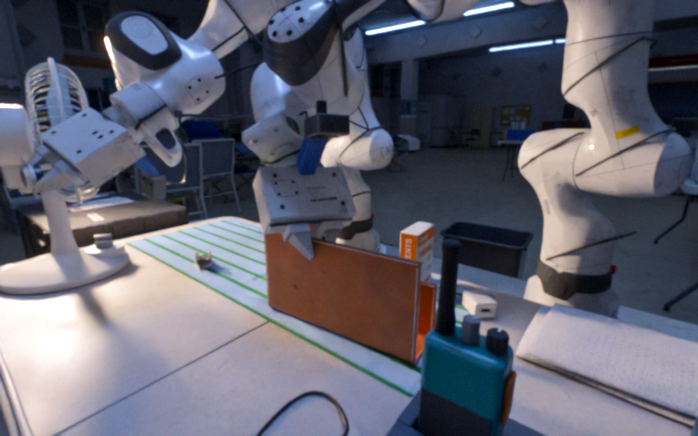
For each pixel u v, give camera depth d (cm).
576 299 62.0
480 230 187.9
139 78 56.1
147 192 61.1
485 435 23.5
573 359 40.4
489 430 23.2
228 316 53.0
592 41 52.1
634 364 39.1
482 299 52.7
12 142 57.2
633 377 37.5
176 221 116.4
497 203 464.6
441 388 25.1
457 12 49.8
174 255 77.6
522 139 612.4
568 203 62.0
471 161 997.0
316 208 46.4
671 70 1199.4
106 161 48.0
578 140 58.7
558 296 63.3
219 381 39.6
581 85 54.7
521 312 54.1
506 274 159.2
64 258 66.3
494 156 1153.4
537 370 41.3
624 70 51.3
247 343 46.5
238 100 998.7
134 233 106.9
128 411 35.5
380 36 1270.4
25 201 332.7
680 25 1080.3
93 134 49.0
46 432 33.0
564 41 1350.0
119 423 34.0
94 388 38.6
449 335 25.2
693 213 411.2
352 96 51.4
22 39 658.7
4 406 36.5
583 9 52.0
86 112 53.4
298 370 41.3
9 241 314.9
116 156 48.8
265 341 46.9
